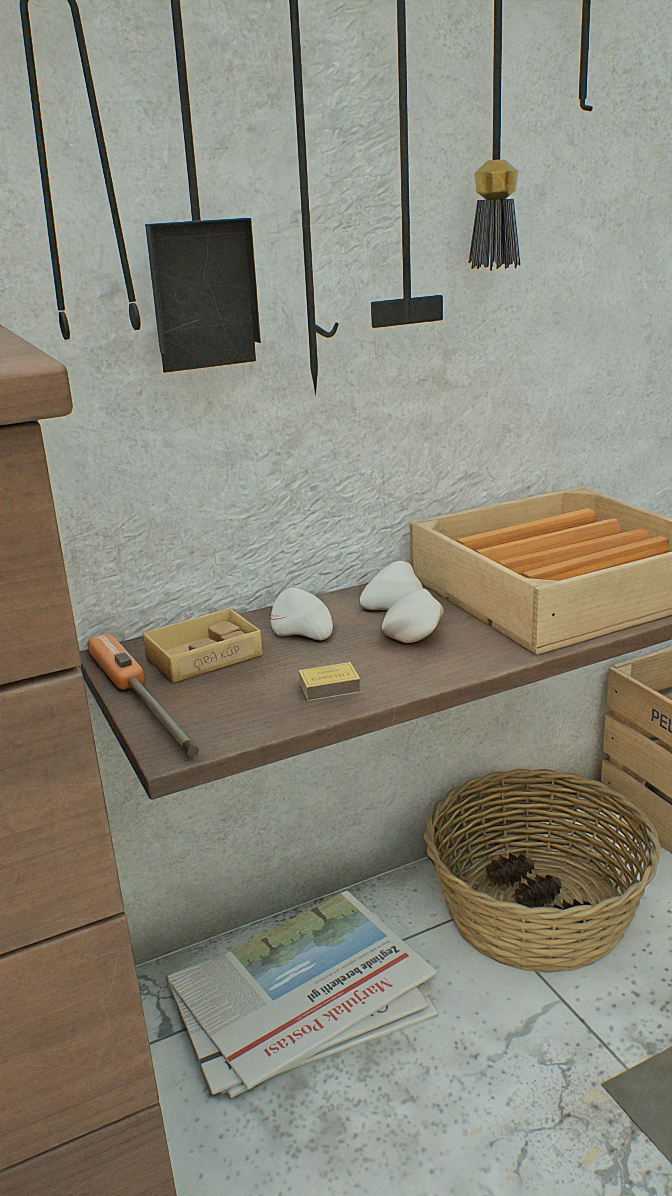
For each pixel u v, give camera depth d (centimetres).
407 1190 93.8
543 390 122.4
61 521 99.7
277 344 103.9
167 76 90.0
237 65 92.5
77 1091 66.5
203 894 124.6
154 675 98.8
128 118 89.7
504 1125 99.9
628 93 113.4
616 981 117.3
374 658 100.1
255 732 87.4
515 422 122.1
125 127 89.9
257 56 93.1
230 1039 108.5
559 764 147.7
